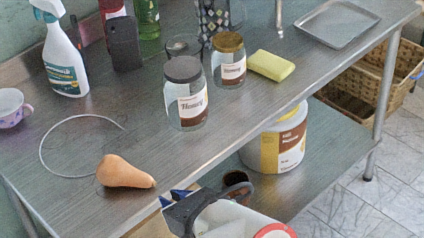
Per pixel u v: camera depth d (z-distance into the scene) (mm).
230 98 1369
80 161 1231
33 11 1255
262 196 1869
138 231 1605
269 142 1822
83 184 1185
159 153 1246
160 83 1413
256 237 713
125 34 1373
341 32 1552
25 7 1340
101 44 1535
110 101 1369
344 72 2224
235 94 1379
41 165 1223
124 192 1169
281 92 1382
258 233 714
